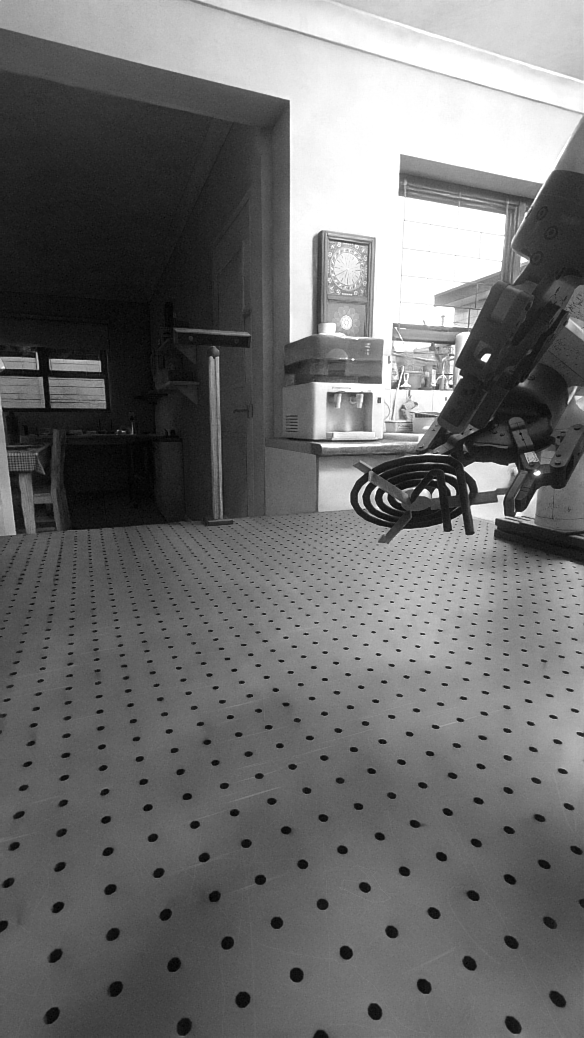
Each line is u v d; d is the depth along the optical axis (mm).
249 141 2308
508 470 1960
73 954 236
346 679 479
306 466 1765
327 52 1990
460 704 438
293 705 436
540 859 286
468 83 2223
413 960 233
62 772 354
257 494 2579
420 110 2167
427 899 262
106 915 253
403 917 252
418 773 353
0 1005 216
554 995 222
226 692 456
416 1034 206
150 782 344
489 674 490
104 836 300
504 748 380
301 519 1236
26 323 5990
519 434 449
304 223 2080
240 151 2443
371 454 1756
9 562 866
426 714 423
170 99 1971
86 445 6483
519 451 436
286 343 2188
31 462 3344
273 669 498
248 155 2335
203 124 2661
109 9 1717
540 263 323
